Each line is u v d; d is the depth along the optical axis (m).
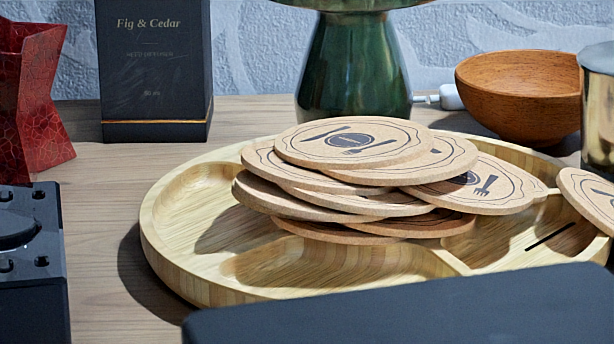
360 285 0.906
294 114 1.243
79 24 1.286
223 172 1.060
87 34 1.290
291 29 1.299
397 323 0.365
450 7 1.300
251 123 1.223
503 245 0.958
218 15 1.291
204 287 0.881
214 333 0.361
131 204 1.066
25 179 1.083
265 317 0.369
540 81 1.219
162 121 1.175
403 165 0.916
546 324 0.364
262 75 1.312
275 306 0.374
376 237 0.918
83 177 1.116
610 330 0.361
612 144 1.013
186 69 1.160
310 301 0.377
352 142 0.950
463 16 1.303
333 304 0.375
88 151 1.167
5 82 1.063
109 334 0.882
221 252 0.912
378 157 0.919
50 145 1.132
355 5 1.082
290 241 0.936
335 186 0.900
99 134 1.203
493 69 1.216
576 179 0.977
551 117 1.120
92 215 1.049
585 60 1.019
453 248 0.943
